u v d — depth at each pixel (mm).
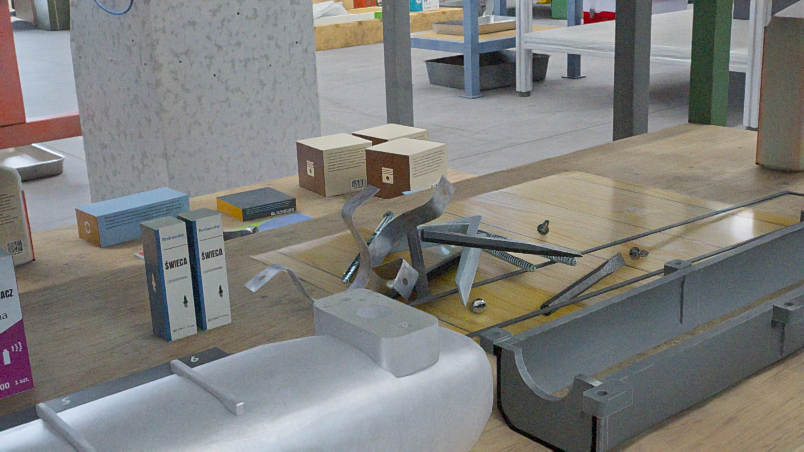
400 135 1841
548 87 3930
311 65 2386
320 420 438
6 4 2538
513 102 3660
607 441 581
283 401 437
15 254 1474
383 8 1993
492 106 3603
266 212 1677
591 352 690
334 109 3671
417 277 858
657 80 3982
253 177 2310
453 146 3022
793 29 1150
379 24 5464
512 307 829
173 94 2107
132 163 2209
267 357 470
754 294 802
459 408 494
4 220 1452
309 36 2366
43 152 3007
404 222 927
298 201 1763
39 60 5351
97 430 409
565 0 6135
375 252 925
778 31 1165
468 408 500
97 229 1550
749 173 1201
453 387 491
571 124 3254
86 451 388
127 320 837
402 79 2018
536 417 615
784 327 685
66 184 2770
